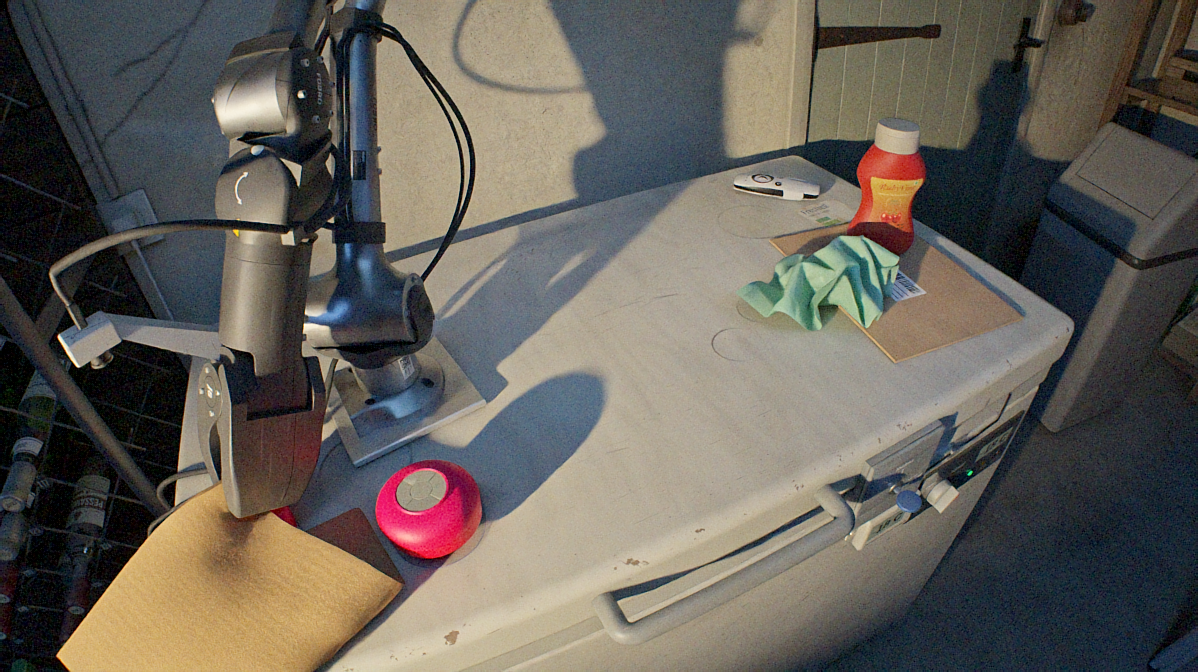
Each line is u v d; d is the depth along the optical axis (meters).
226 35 0.656
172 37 0.623
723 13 0.943
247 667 0.350
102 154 0.655
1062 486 1.407
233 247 0.377
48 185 0.602
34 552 0.695
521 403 0.604
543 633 0.462
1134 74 1.612
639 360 0.642
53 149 0.584
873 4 1.046
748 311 0.694
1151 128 1.706
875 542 0.728
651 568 0.470
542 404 0.601
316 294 0.524
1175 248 1.154
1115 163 1.239
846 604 0.849
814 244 0.792
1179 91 1.347
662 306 0.713
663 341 0.663
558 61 0.883
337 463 0.555
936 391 0.569
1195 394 1.536
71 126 0.616
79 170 0.650
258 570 0.406
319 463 0.556
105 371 0.771
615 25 0.884
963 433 0.655
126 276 0.722
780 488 0.503
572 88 0.919
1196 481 1.335
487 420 0.589
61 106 0.597
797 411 0.567
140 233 0.280
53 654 1.007
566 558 0.464
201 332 0.388
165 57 0.632
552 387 0.619
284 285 0.394
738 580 0.459
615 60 0.920
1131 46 1.404
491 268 0.808
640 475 0.524
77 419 0.544
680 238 0.833
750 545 0.550
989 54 1.259
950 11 1.133
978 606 1.194
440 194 0.928
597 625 0.514
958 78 1.261
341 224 0.509
